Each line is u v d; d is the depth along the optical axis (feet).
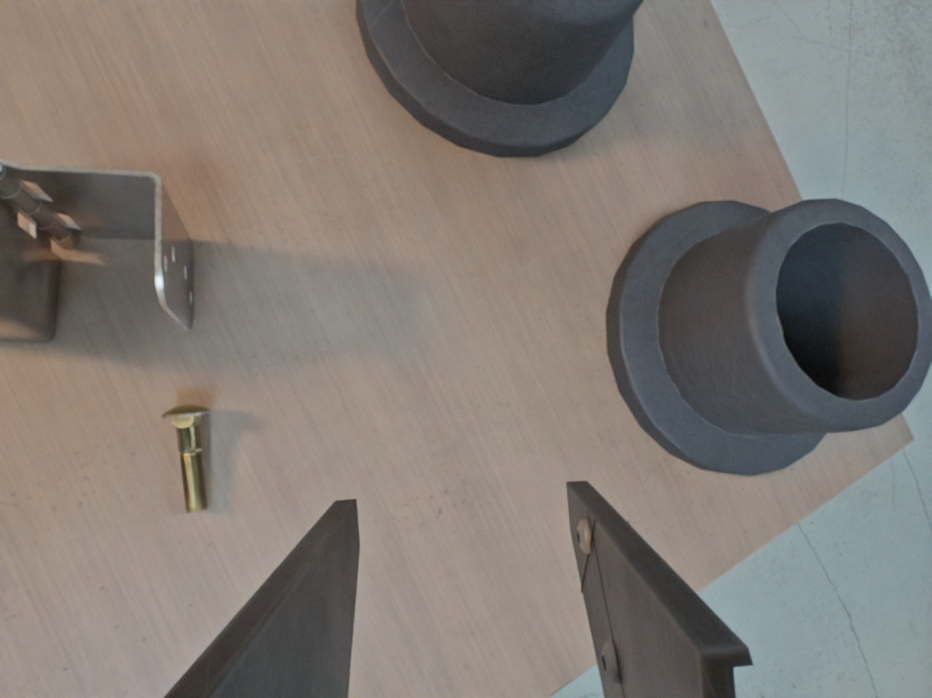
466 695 1.149
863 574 3.852
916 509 4.035
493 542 1.199
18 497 0.991
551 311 1.295
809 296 1.357
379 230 1.213
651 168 1.411
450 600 1.162
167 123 1.126
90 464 1.025
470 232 1.266
